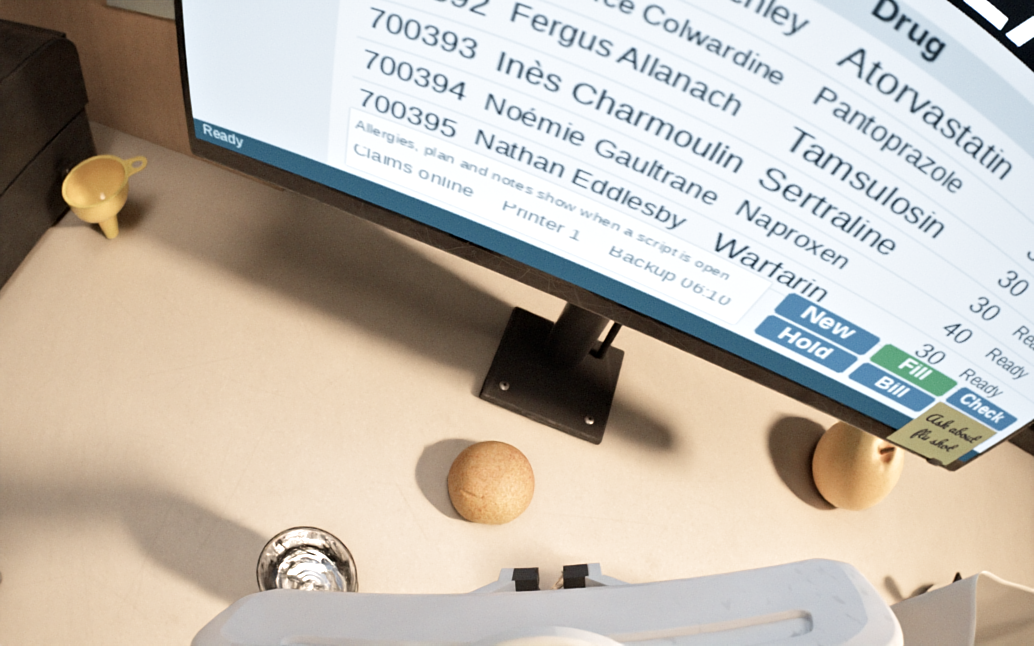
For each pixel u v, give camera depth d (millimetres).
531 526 444
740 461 512
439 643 158
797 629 142
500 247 320
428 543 421
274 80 273
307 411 449
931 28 160
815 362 311
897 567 490
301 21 242
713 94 217
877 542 499
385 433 456
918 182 209
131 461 394
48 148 414
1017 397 271
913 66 174
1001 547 530
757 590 167
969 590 246
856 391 317
